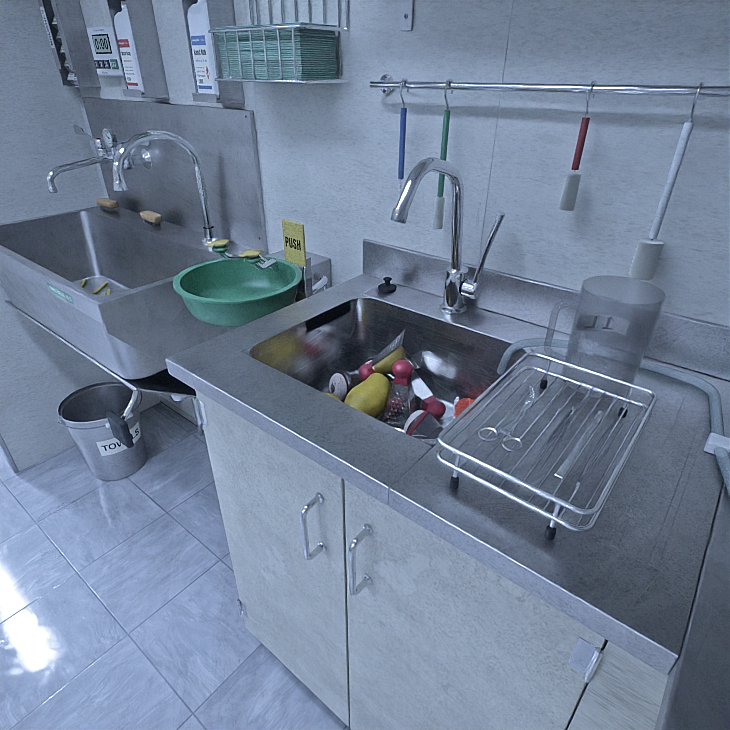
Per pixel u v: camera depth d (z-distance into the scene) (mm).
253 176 1229
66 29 1415
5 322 1667
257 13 1030
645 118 687
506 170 838
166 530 1632
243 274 1198
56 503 1733
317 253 1215
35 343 1762
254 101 1143
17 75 1478
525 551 476
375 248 1072
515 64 763
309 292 1063
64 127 1614
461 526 502
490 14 758
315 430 635
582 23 689
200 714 1170
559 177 789
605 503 494
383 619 757
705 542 487
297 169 1143
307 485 739
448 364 953
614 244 777
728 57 611
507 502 530
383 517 644
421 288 1036
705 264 712
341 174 1067
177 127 1344
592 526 468
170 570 1503
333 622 881
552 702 576
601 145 734
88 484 1812
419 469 573
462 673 675
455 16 791
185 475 1853
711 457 595
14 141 1524
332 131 1036
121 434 1351
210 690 1214
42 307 1356
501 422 604
